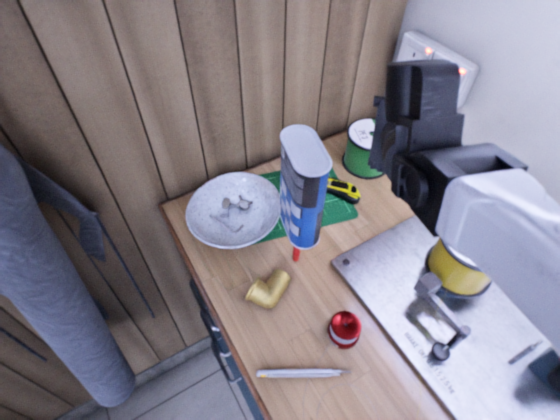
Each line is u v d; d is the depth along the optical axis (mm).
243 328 625
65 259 588
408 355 588
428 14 753
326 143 925
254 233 727
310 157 495
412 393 564
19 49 490
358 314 643
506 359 586
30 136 572
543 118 639
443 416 545
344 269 685
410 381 575
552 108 620
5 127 545
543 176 678
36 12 473
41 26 486
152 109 647
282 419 540
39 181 605
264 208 749
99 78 567
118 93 597
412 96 341
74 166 643
